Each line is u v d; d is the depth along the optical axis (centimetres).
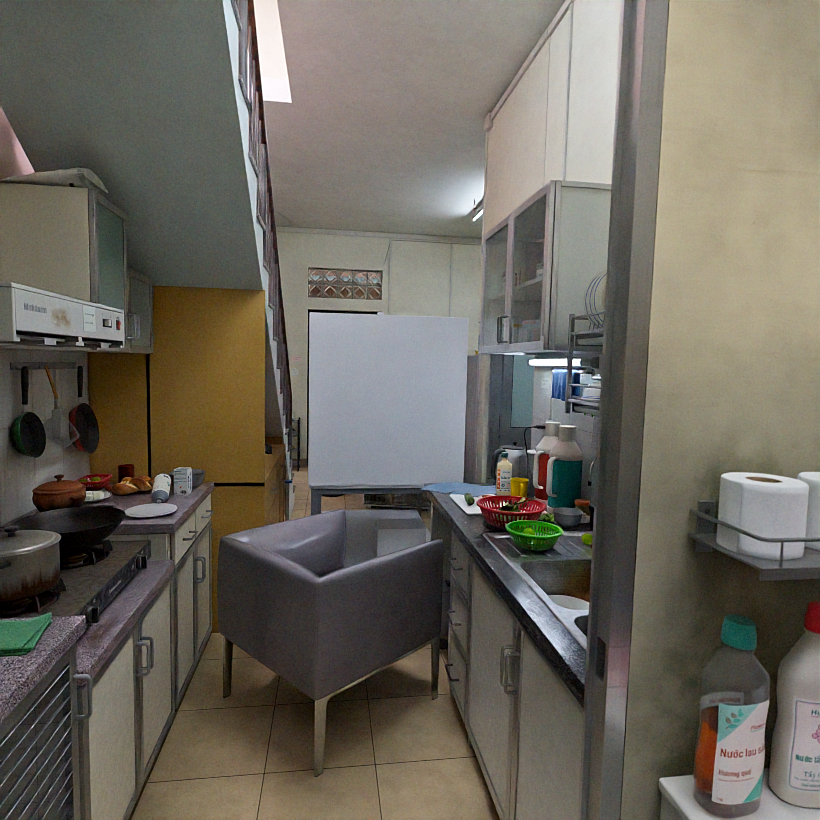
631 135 81.6
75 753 132.3
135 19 175.8
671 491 85.6
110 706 155.1
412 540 351.2
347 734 218.8
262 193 315.9
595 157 238.8
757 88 81.9
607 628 86.9
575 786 119.5
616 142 83.7
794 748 82.6
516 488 258.2
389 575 213.1
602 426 87.3
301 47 316.9
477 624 198.3
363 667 206.1
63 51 182.6
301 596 193.6
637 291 82.0
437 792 190.2
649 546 85.9
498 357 398.4
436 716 231.3
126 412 281.4
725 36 80.5
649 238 81.5
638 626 86.8
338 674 197.1
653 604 86.9
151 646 177.9
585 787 92.5
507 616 165.6
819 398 87.9
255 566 214.2
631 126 81.7
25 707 110.0
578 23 256.9
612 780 88.6
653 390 83.7
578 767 118.2
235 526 294.1
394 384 315.3
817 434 88.4
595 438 219.6
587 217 202.2
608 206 203.0
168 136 210.4
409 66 334.3
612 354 86.4
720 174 82.2
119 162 218.4
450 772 199.7
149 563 208.7
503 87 356.8
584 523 225.4
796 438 87.9
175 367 282.8
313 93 370.8
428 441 320.9
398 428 317.9
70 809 131.8
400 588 218.0
